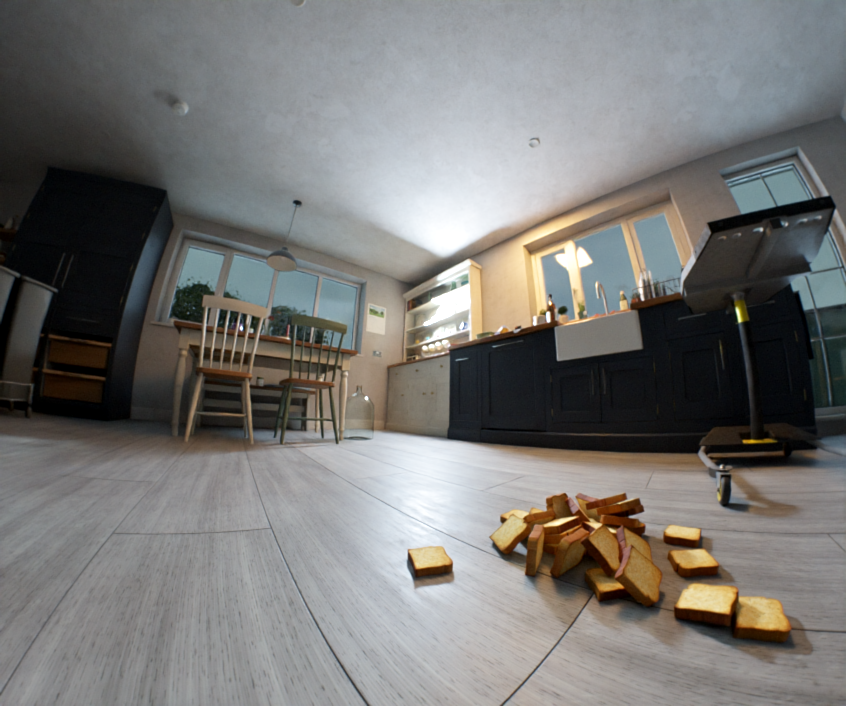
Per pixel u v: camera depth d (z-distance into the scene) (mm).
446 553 412
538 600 267
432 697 139
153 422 1777
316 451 1448
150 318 1960
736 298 728
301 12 722
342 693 136
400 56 1062
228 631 174
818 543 152
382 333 3811
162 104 981
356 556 387
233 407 2314
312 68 1077
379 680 155
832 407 711
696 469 750
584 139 1528
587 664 153
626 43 761
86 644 76
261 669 141
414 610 261
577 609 237
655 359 1281
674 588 222
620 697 108
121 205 1376
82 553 177
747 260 530
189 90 971
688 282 745
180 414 2088
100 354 1320
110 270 1363
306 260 3165
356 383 3471
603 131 1416
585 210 2214
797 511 255
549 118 1417
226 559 304
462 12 791
